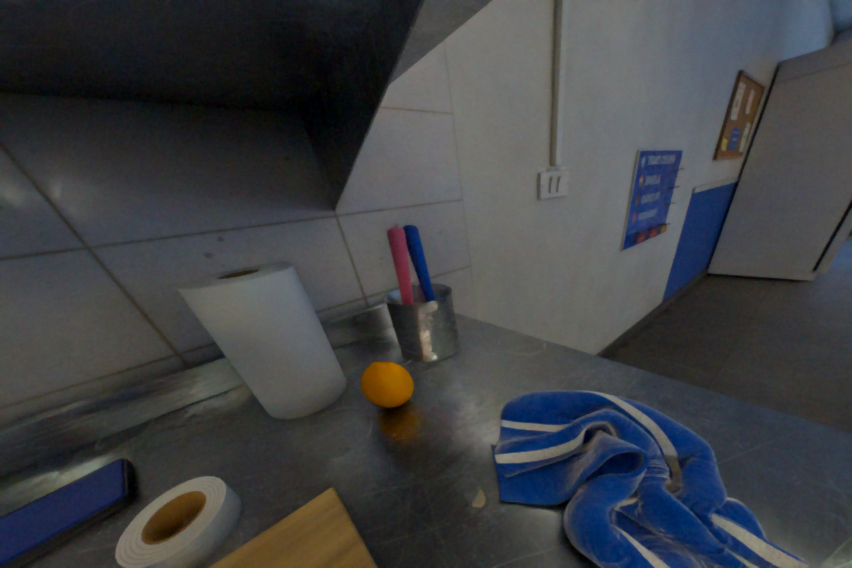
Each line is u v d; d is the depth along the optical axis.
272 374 0.303
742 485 0.205
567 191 0.828
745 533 0.161
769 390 1.196
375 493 0.236
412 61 0.293
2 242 0.280
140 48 0.219
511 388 0.341
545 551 0.183
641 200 1.177
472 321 0.545
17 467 0.313
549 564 0.176
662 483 0.187
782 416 0.256
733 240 2.348
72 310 0.322
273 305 0.278
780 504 0.191
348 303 0.527
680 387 0.307
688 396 0.293
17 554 0.215
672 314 1.953
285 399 0.323
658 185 1.237
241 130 0.360
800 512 0.185
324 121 0.349
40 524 0.236
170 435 0.339
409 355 0.429
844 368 1.262
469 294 0.724
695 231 1.911
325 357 0.343
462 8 0.223
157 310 0.366
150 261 0.348
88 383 0.349
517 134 0.650
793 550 0.168
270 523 0.223
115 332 0.349
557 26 0.613
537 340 0.444
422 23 0.235
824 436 0.233
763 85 1.723
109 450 0.328
